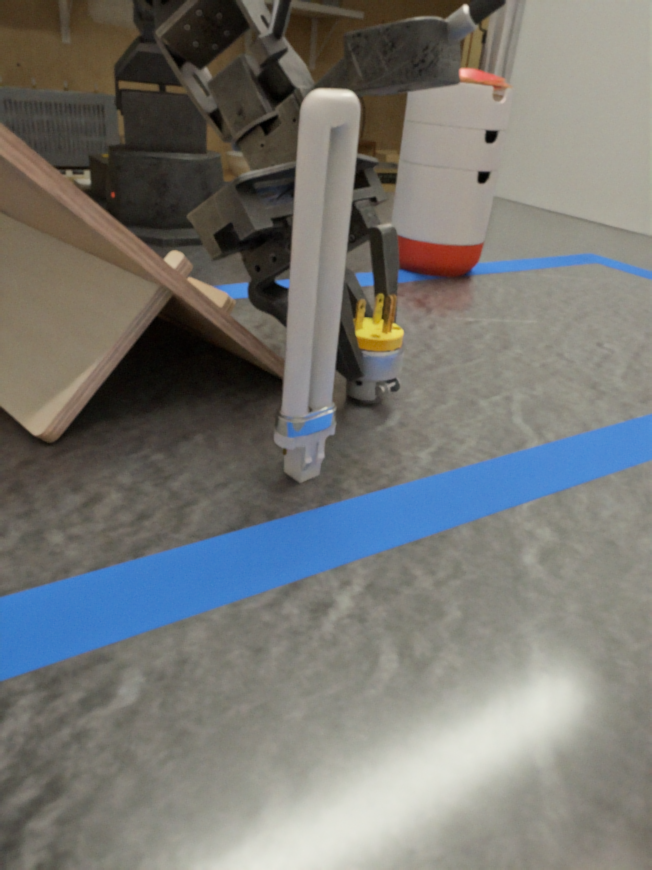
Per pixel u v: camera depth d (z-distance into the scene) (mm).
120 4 1842
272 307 351
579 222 1057
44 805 166
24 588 232
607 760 191
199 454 322
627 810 178
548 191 1136
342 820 169
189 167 694
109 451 317
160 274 309
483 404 403
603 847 169
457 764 186
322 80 335
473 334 519
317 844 163
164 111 698
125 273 342
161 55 659
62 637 213
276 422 292
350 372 368
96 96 1722
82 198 268
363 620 232
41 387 326
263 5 351
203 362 423
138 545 258
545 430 379
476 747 191
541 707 206
